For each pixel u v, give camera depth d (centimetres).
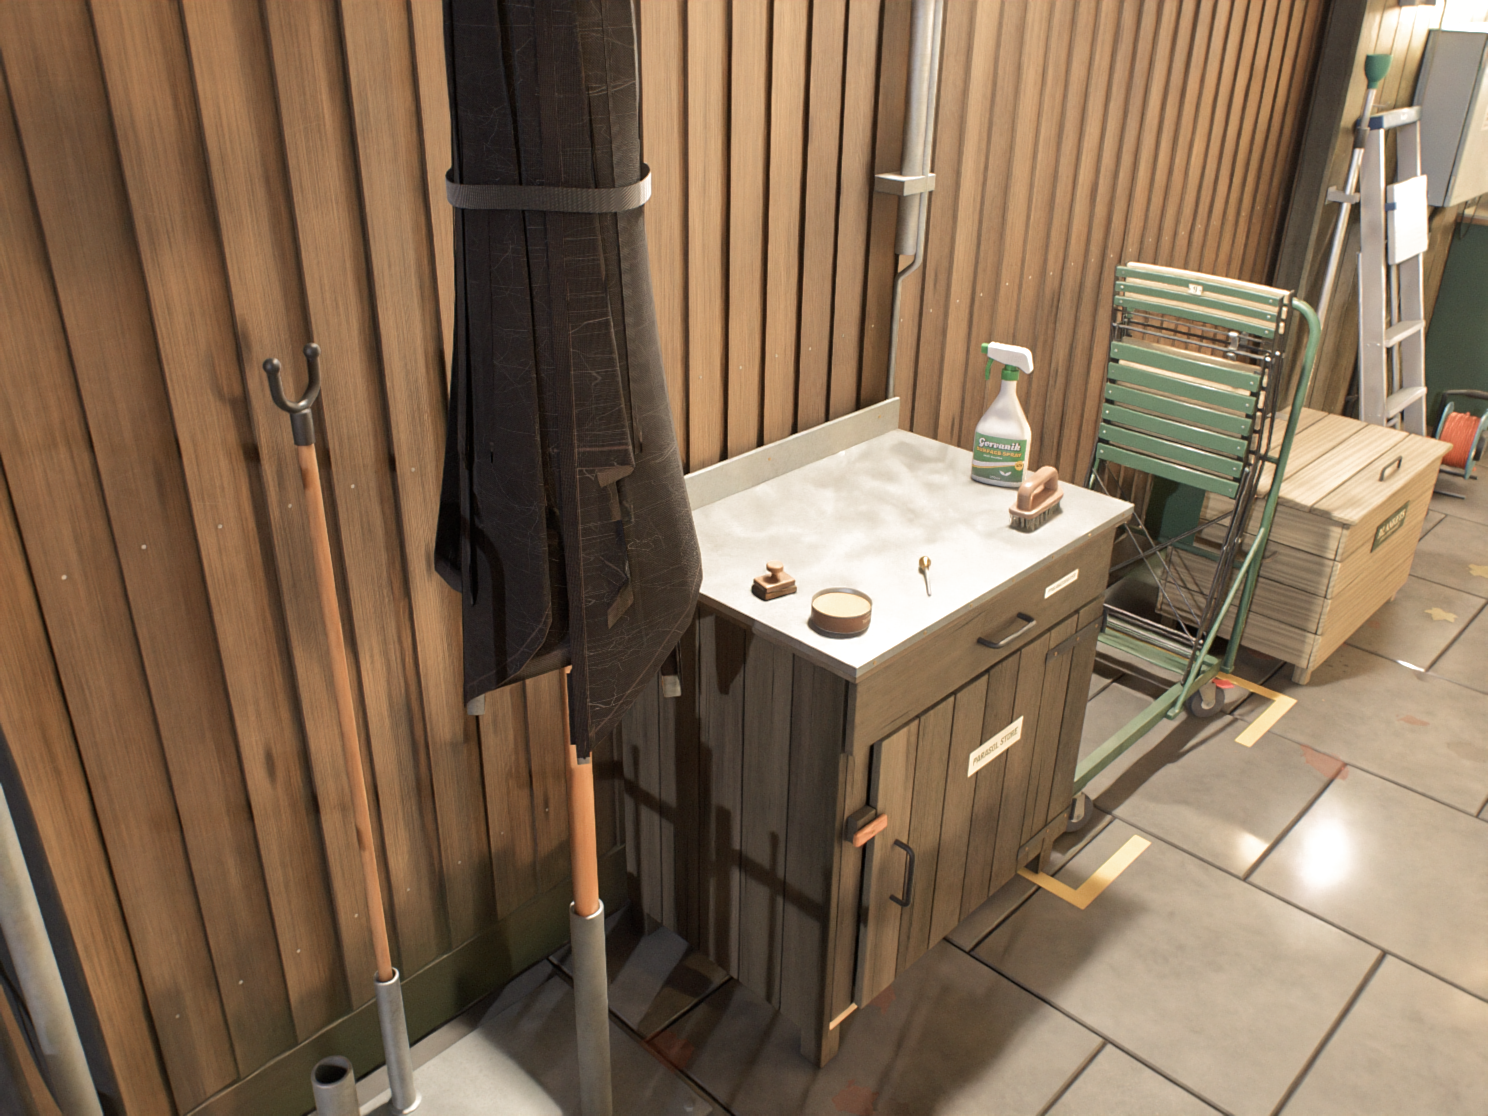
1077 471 346.2
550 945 242.8
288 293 161.4
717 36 200.6
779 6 207.5
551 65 126.4
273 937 193.8
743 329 227.1
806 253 232.5
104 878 169.3
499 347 138.7
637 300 142.2
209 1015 189.3
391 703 195.3
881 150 239.0
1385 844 277.3
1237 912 256.9
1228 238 371.2
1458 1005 235.1
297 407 154.0
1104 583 235.8
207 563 164.6
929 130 235.6
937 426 285.9
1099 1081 218.2
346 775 193.4
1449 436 451.9
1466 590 388.7
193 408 156.7
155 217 146.0
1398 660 349.5
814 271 236.3
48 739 157.1
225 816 179.9
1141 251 332.7
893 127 240.1
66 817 162.2
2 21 128.5
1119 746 281.5
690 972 239.6
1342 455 349.5
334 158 160.0
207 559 164.4
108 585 156.5
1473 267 493.1
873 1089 215.8
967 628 200.9
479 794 216.7
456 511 161.6
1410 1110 213.6
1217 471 295.8
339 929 202.3
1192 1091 216.9
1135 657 348.8
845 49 223.3
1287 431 293.4
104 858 168.4
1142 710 324.5
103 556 154.8
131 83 139.5
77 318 143.1
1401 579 373.8
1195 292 285.4
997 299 287.3
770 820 206.1
